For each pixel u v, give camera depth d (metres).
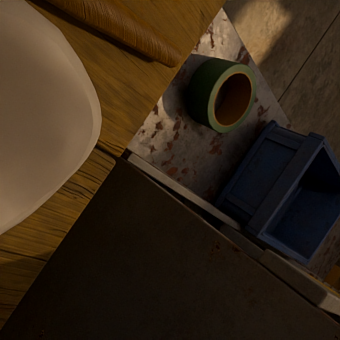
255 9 1.438
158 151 0.490
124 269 0.295
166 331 0.248
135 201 0.321
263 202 0.556
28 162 0.092
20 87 0.082
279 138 0.584
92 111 0.092
